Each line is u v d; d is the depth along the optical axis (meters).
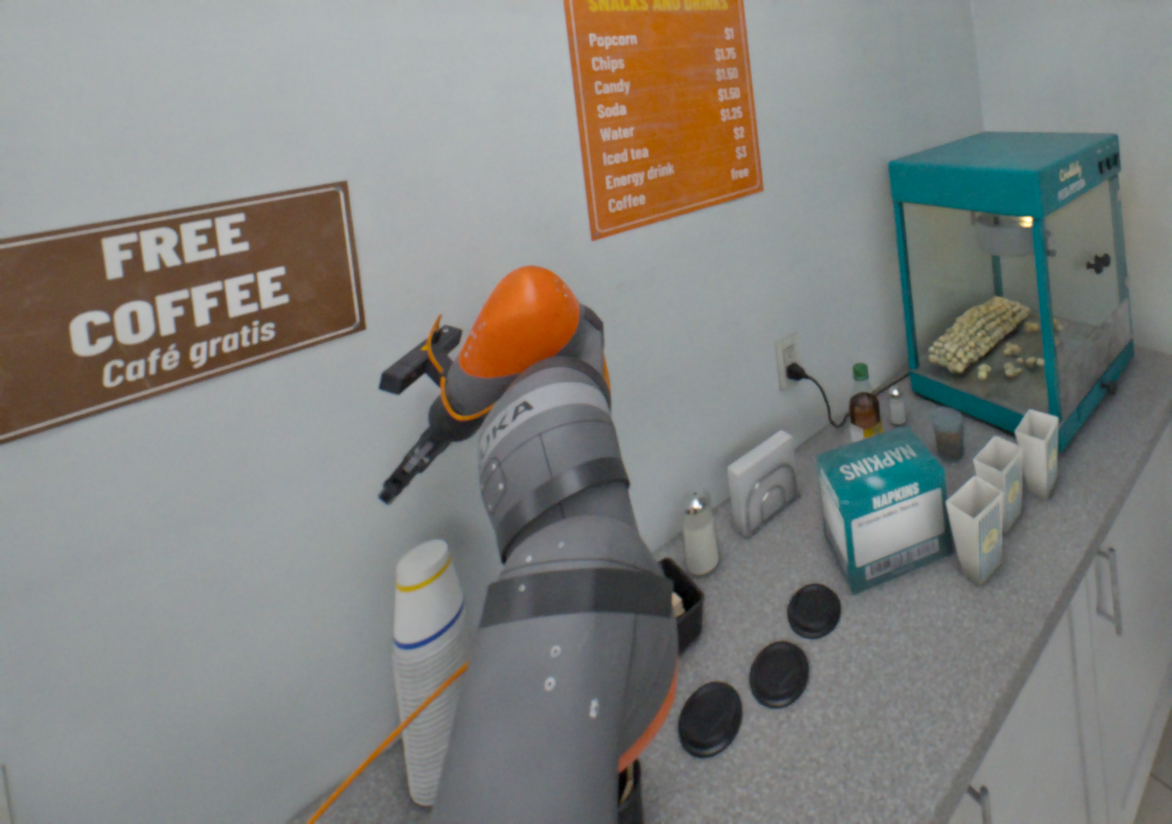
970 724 0.777
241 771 0.725
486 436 0.597
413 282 0.874
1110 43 1.733
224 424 0.729
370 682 0.816
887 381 1.616
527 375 0.654
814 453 1.350
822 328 1.463
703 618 0.969
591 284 1.061
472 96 0.941
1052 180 1.265
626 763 0.439
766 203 1.356
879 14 1.685
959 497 1.019
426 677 0.746
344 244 0.818
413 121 0.884
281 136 0.780
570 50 1.053
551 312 0.745
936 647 0.882
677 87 1.204
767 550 1.092
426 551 0.792
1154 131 1.670
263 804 0.737
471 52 0.943
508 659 0.379
